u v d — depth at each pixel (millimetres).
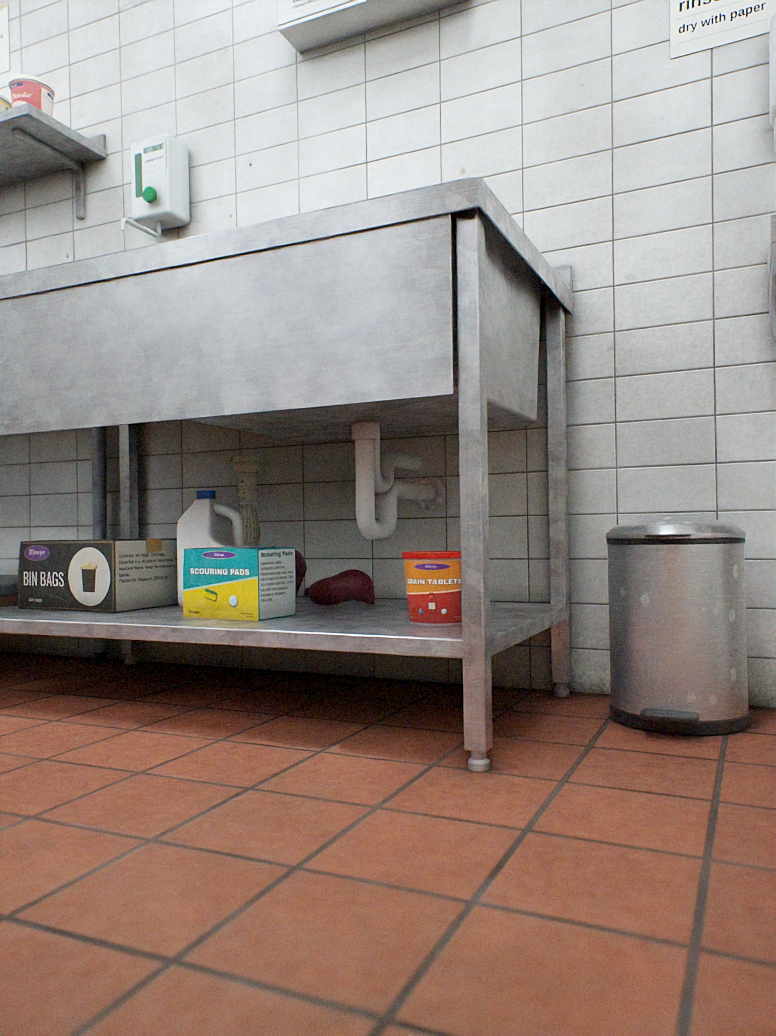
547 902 784
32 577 1840
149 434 2299
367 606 1772
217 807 1066
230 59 2182
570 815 1018
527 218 1825
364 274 1272
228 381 1385
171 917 766
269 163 2127
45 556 1819
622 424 1732
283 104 2109
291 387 1330
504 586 1843
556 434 1736
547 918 752
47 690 1900
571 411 1779
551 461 1741
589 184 1766
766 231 1616
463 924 742
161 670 2147
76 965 686
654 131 1709
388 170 1977
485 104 1870
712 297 1657
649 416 1708
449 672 1900
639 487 1716
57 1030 599
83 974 672
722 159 1652
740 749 1312
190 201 2239
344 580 1775
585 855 894
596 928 733
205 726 1514
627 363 1729
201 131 2223
